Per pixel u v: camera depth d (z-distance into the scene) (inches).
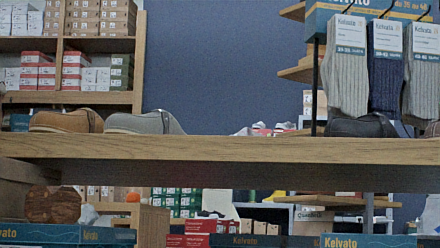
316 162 56.63
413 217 271.02
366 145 56.36
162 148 57.95
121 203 171.27
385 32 69.02
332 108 68.05
